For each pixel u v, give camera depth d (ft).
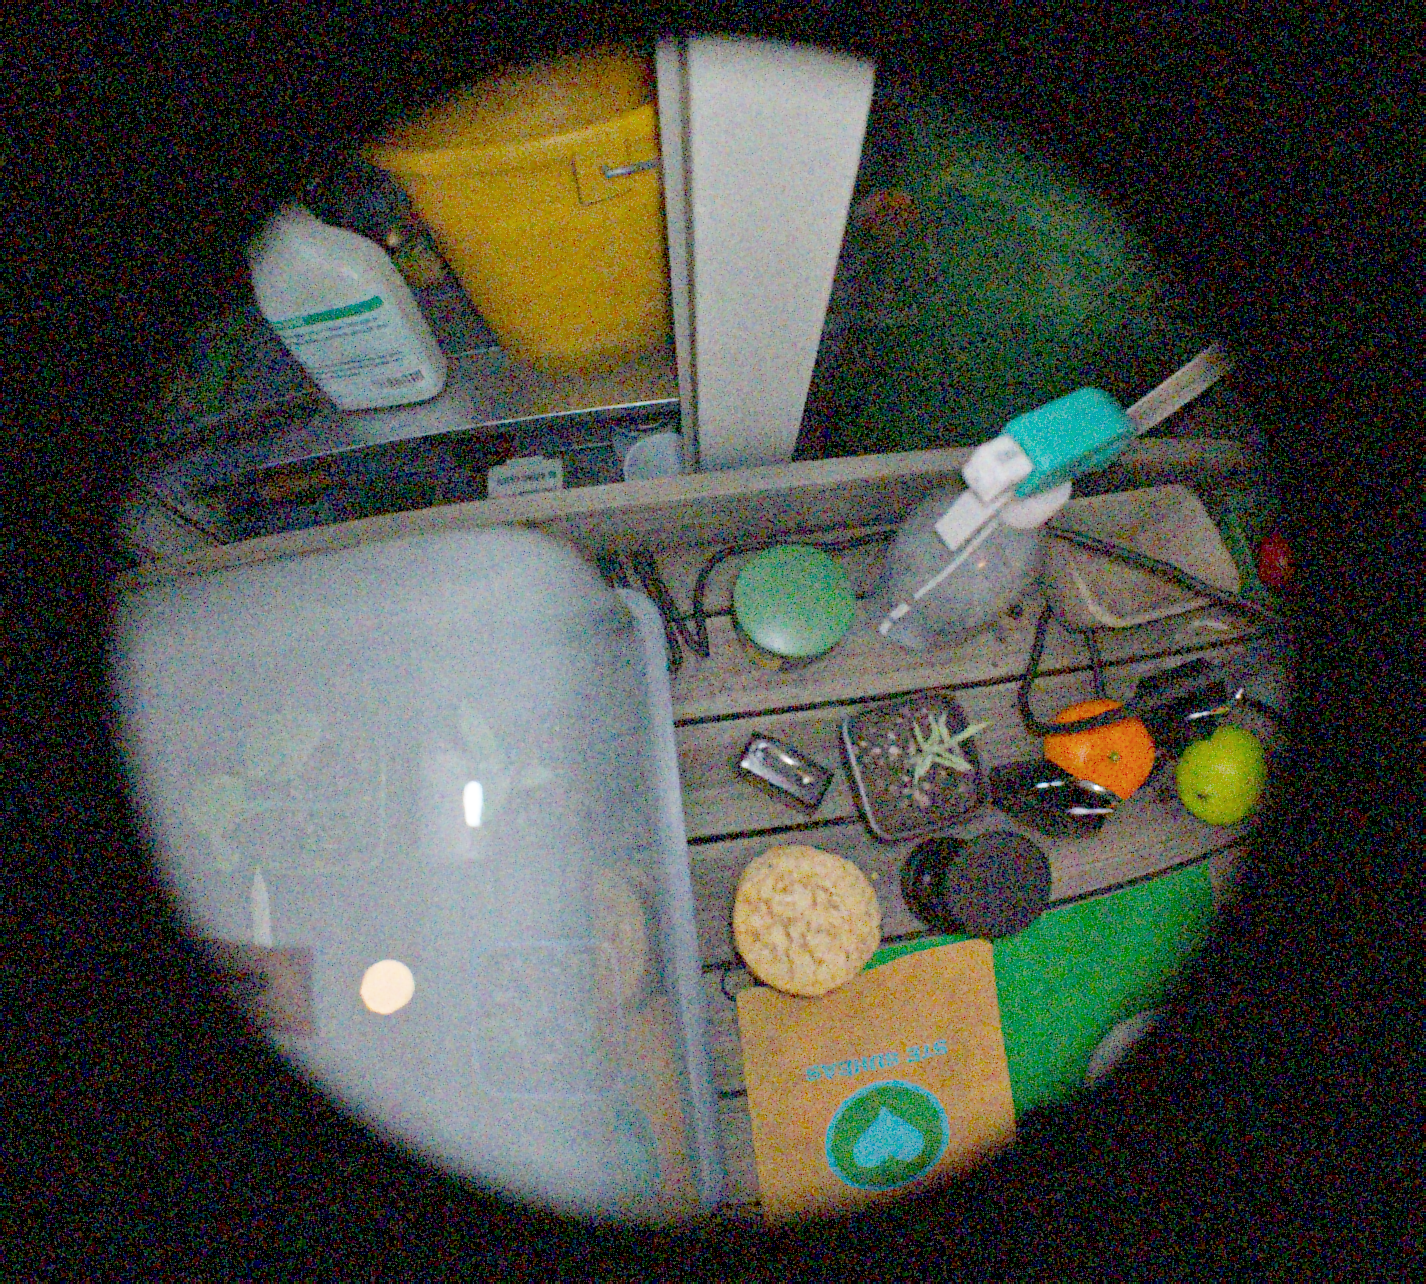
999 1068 0.909
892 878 1.054
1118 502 1.129
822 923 0.831
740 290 0.755
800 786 0.916
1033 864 0.836
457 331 1.396
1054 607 1.188
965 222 1.240
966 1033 0.944
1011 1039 0.938
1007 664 1.196
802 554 1.058
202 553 1.075
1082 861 1.050
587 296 1.081
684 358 1.047
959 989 0.970
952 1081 0.913
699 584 1.245
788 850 1.052
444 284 1.468
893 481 1.125
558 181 0.817
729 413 1.011
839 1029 0.952
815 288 0.763
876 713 0.992
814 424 4.625
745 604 1.025
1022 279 1.232
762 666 1.175
